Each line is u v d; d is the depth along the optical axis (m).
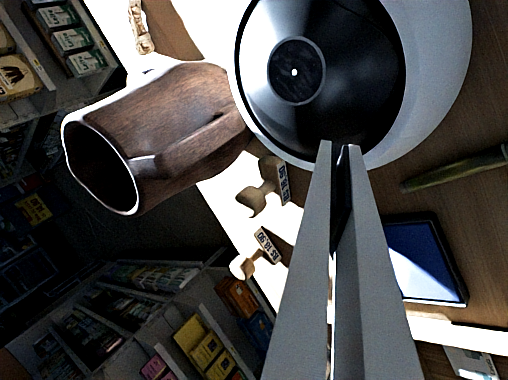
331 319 0.453
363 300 0.059
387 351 0.052
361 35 0.144
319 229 0.073
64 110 1.912
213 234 2.474
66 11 1.554
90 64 1.590
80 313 3.080
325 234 0.072
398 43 0.147
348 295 0.068
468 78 0.229
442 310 0.355
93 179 0.321
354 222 0.076
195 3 0.342
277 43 0.160
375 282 0.062
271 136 0.234
